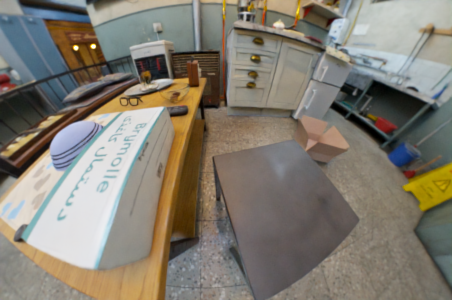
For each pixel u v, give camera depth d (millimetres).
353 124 1342
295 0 632
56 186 58
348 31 1222
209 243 396
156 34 862
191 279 280
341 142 648
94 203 59
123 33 769
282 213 167
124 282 55
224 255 359
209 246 386
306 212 164
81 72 2974
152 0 608
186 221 361
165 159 171
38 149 213
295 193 195
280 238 136
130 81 903
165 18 760
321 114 1124
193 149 644
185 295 233
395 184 492
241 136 956
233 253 285
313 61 724
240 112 1210
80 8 876
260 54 723
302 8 678
